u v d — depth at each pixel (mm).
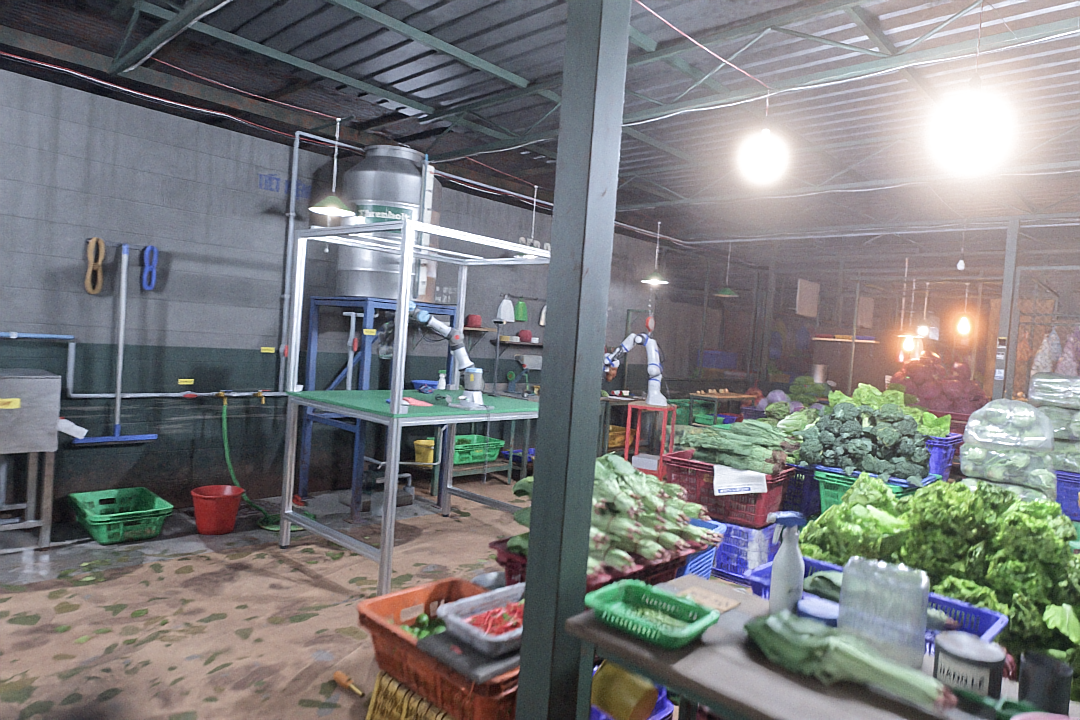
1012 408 3711
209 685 2443
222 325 4711
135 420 4363
